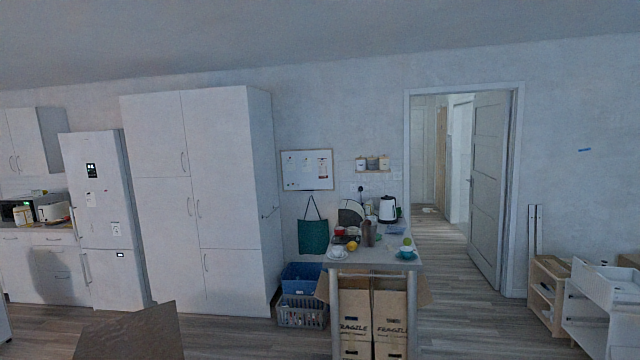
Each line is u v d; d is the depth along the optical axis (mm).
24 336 2714
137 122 2587
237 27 1798
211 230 2658
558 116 2565
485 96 3174
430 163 6270
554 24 2074
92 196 2732
